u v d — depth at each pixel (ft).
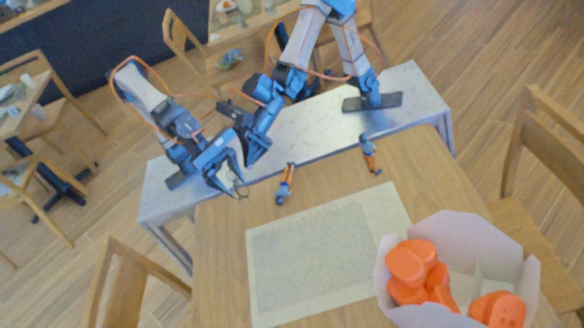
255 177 4.354
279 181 4.141
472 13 9.457
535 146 3.619
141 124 11.182
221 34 7.208
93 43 12.821
